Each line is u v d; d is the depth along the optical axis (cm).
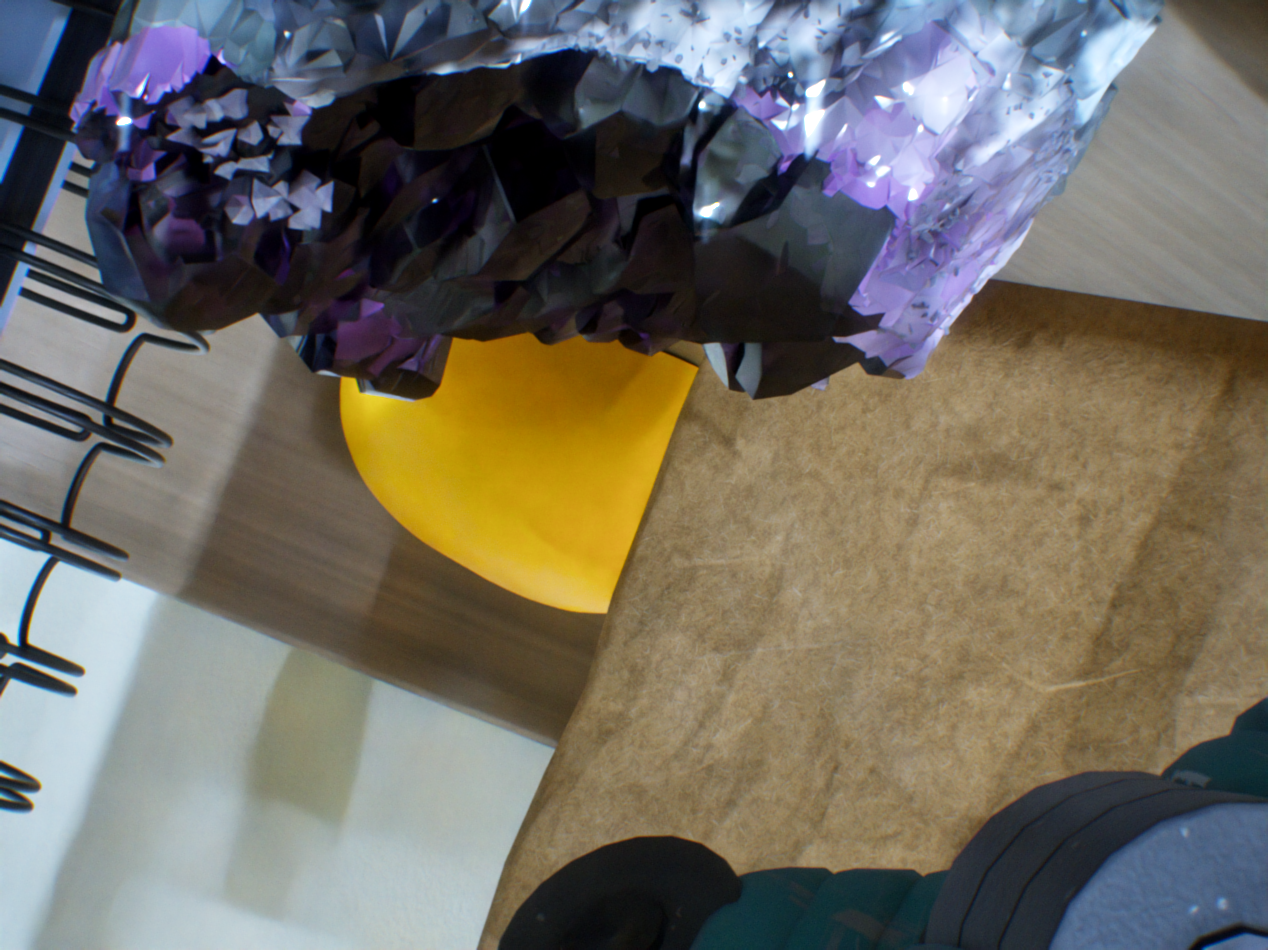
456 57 21.8
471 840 72.2
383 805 70.2
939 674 35.4
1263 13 23.6
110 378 61.1
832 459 37.8
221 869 67.4
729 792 37.2
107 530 61.6
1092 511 34.6
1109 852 11.1
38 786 30.1
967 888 12.3
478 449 53.0
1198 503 33.5
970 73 23.3
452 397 52.5
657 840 15.9
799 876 15.3
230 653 66.6
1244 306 33.4
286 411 64.1
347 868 69.8
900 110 23.1
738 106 22.7
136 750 65.3
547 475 52.8
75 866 64.7
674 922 15.4
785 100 22.8
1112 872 11.1
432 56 21.7
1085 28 24.0
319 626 65.6
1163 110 27.3
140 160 22.6
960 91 23.3
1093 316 35.6
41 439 60.2
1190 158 28.5
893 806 35.3
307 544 65.1
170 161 22.7
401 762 70.3
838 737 36.3
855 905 14.9
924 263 25.2
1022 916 11.5
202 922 67.2
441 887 71.8
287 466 64.4
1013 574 35.1
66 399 60.5
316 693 68.4
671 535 39.4
